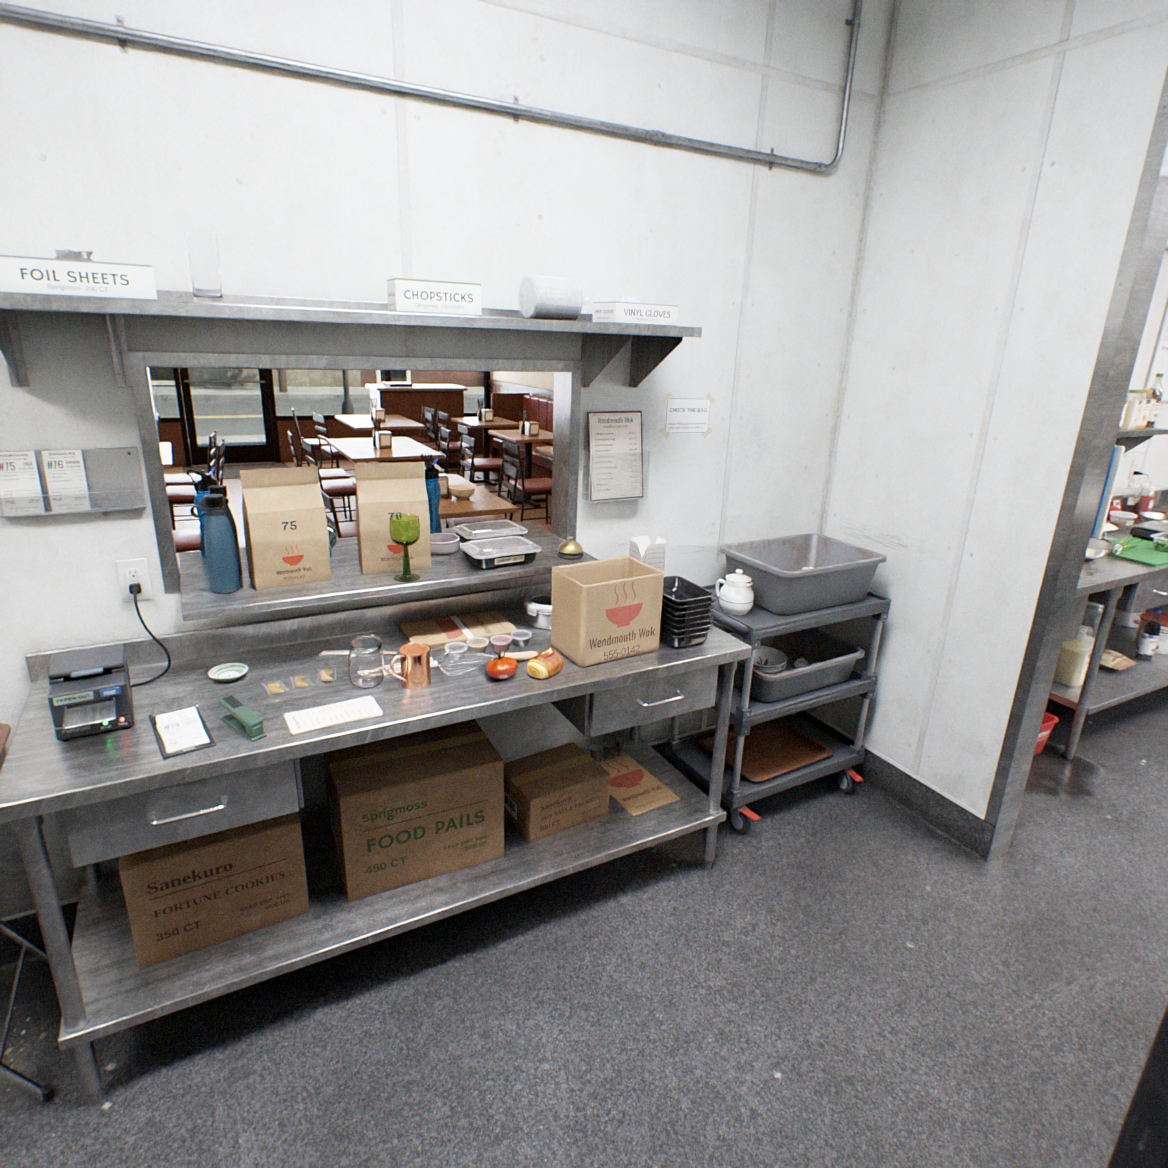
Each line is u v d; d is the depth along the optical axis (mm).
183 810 1613
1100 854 2739
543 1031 1959
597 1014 2014
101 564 1918
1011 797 2619
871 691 2924
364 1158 1643
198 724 1713
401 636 2272
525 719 2722
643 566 2249
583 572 2236
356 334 2052
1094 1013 2076
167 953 1832
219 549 1910
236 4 1716
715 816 2482
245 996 2027
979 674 2614
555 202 2211
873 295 2807
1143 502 4097
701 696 2285
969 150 2414
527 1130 1714
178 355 1861
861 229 2801
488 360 2251
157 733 1677
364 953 2181
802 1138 1720
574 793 2356
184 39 1670
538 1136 1702
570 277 2303
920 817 2903
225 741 1666
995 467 2469
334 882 2121
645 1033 1964
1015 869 2642
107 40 1627
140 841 1588
